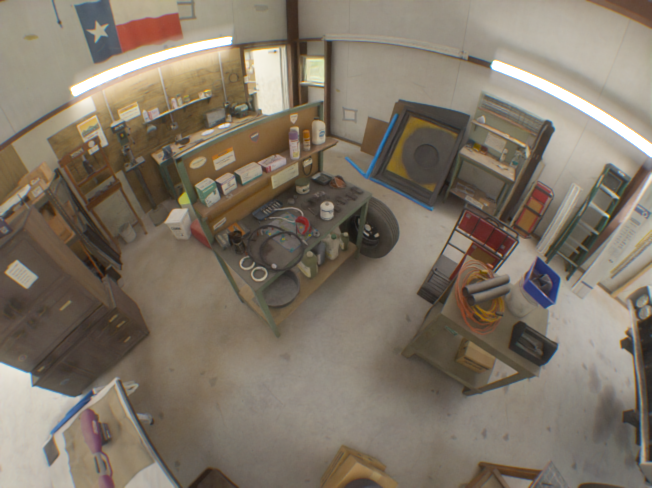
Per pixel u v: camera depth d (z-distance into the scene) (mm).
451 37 2006
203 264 2477
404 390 1605
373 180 3523
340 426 1427
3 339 524
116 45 1451
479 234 1653
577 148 1641
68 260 1031
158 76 2128
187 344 1833
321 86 3810
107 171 2248
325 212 1615
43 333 823
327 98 4035
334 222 1651
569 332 1674
